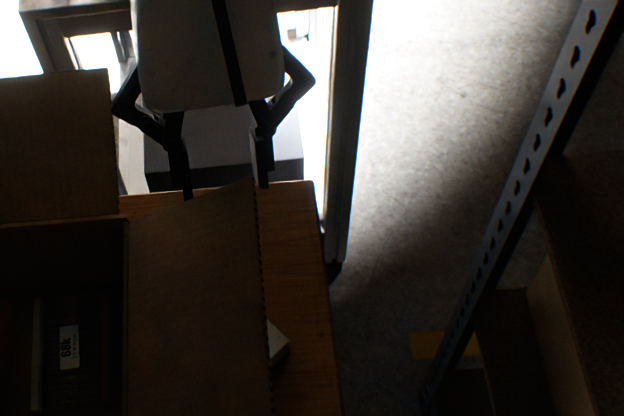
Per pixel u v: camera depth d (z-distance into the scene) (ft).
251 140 2.003
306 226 2.399
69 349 2.207
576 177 2.404
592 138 5.144
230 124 4.546
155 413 1.737
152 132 1.939
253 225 1.786
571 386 2.821
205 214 1.883
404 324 4.685
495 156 5.165
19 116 2.060
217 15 1.757
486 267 2.921
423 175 5.160
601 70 2.120
